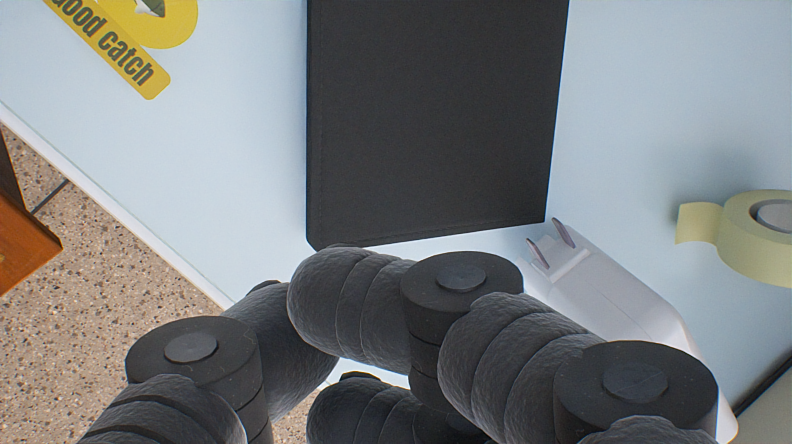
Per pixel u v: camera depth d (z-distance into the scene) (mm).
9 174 774
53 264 1174
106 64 340
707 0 427
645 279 478
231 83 360
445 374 178
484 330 174
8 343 1191
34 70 332
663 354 161
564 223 445
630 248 466
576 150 432
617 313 381
